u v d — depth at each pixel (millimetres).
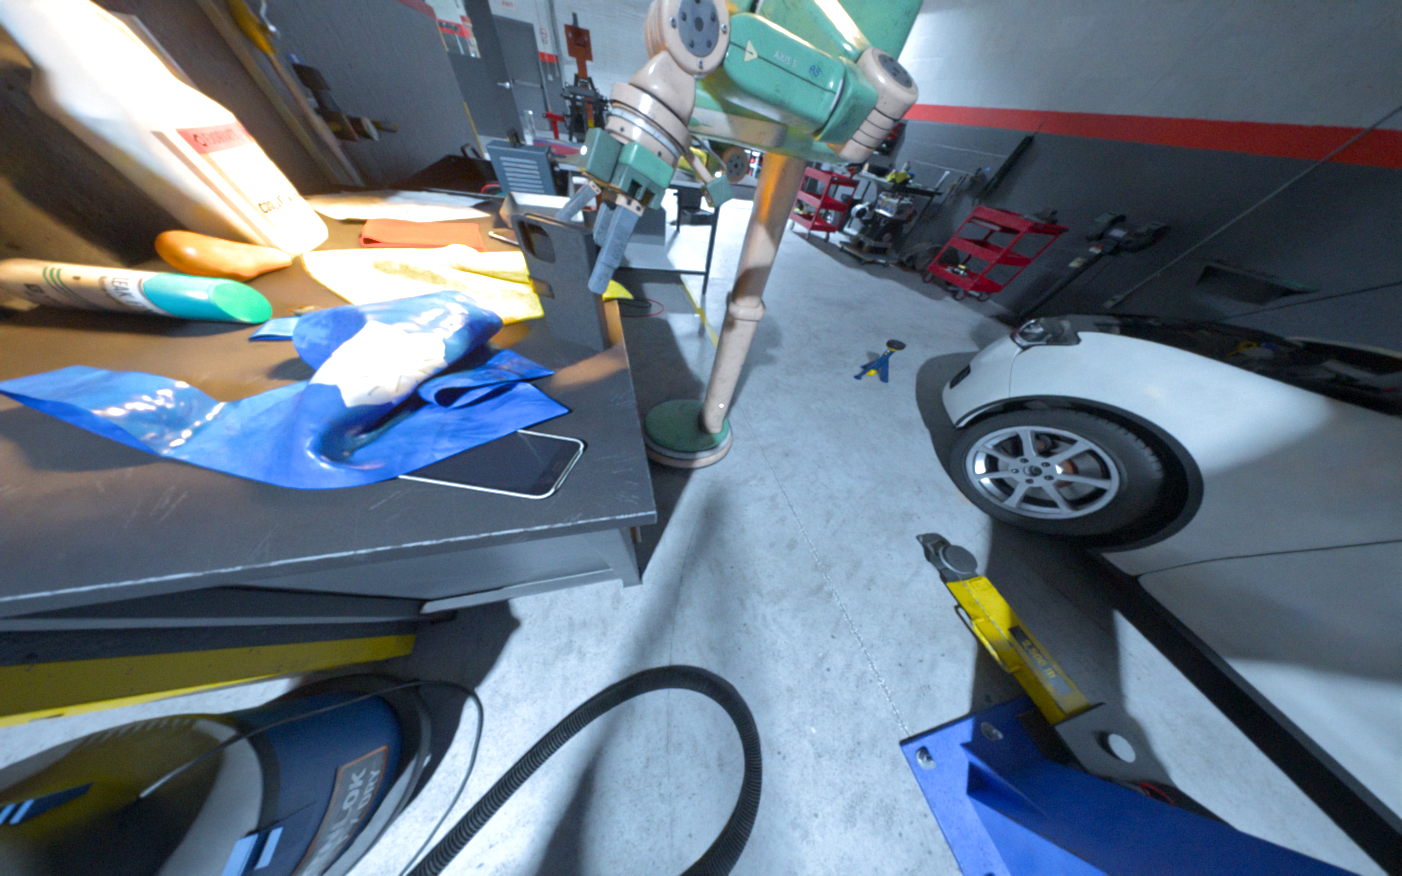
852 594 1067
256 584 424
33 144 363
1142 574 991
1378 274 1832
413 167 1149
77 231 385
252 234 441
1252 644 821
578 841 639
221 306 331
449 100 1561
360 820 539
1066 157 2956
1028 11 3061
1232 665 855
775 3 291
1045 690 863
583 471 290
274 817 400
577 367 396
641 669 846
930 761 766
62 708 329
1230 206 2229
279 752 445
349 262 494
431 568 523
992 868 682
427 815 635
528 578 776
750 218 648
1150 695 980
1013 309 3505
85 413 259
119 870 327
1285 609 759
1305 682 759
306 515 230
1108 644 1072
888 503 1363
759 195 591
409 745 635
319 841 465
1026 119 3184
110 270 314
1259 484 763
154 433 239
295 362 334
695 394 1696
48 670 324
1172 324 1505
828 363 2131
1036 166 3162
